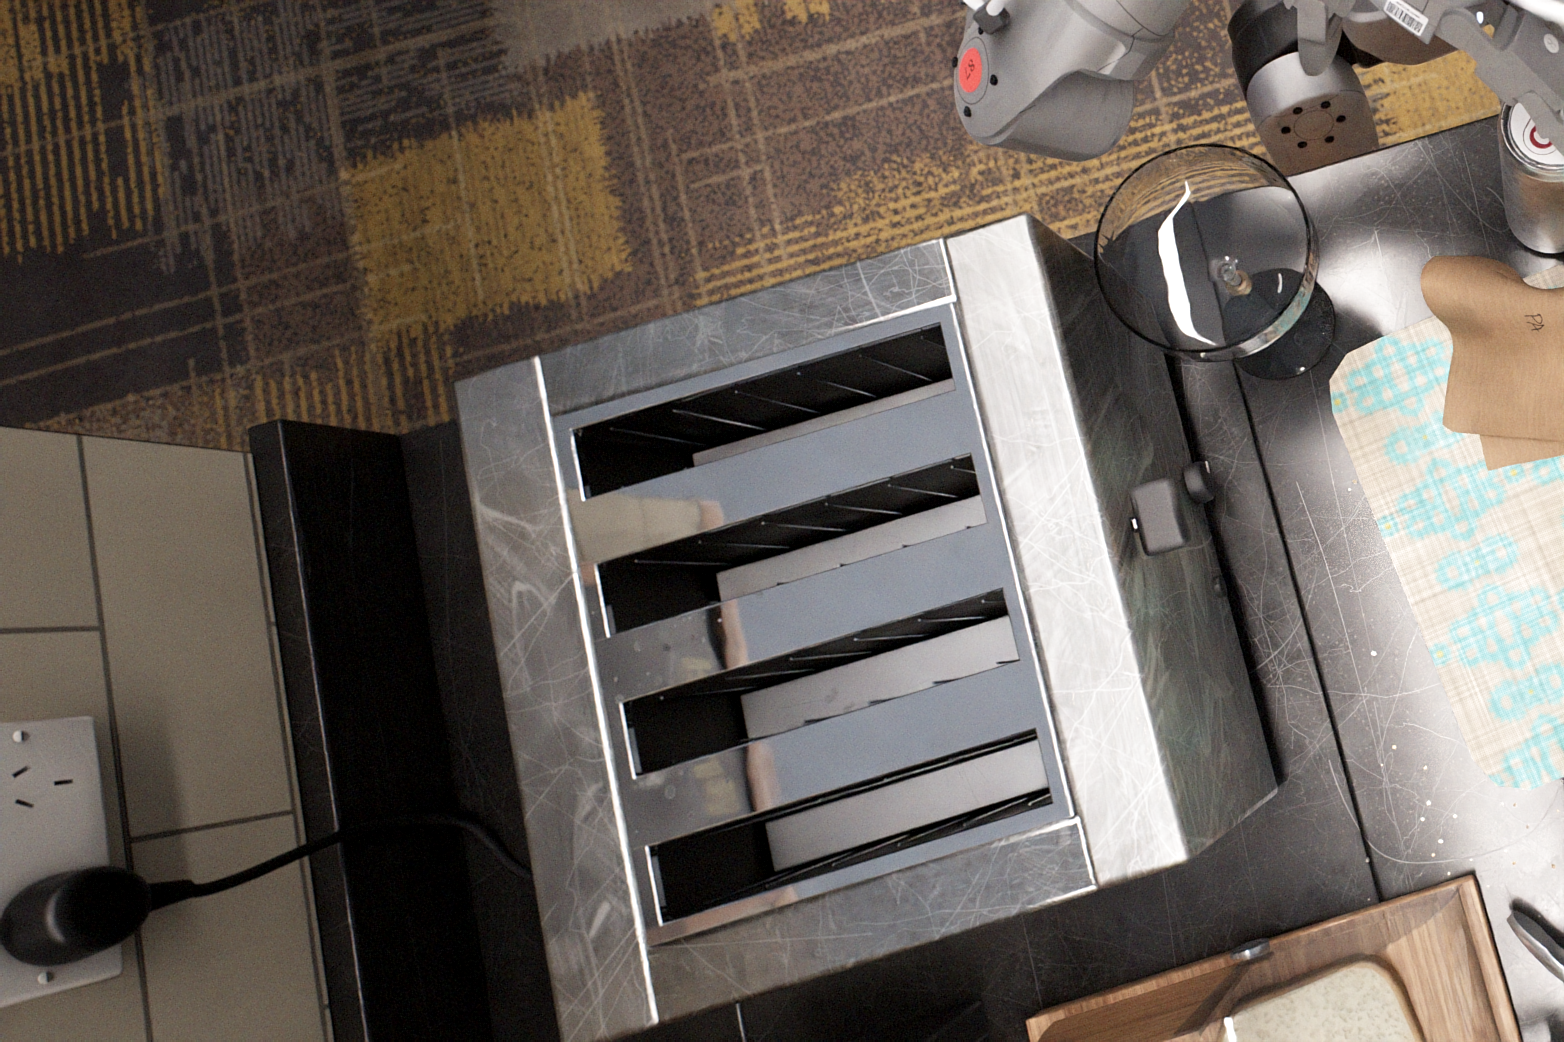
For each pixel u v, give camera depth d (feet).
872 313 1.798
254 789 2.010
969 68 1.874
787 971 1.653
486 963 2.253
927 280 1.805
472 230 5.569
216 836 1.936
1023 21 1.793
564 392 1.785
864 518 1.968
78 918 1.649
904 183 5.580
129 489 1.963
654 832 1.680
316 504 2.205
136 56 5.724
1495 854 2.261
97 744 1.795
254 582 2.110
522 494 1.761
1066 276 1.899
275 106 5.676
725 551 1.902
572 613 1.733
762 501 1.751
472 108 5.663
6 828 1.664
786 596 1.729
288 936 1.994
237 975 1.906
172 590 1.980
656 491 1.755
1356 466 2.374
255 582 2.111
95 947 1.664
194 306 5.528
